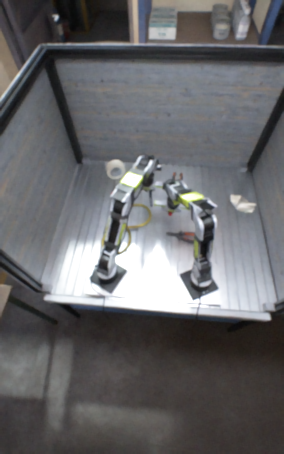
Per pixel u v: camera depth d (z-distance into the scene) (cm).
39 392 153.2
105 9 505.9
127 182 96.4
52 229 128.9
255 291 112.7
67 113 128.6
